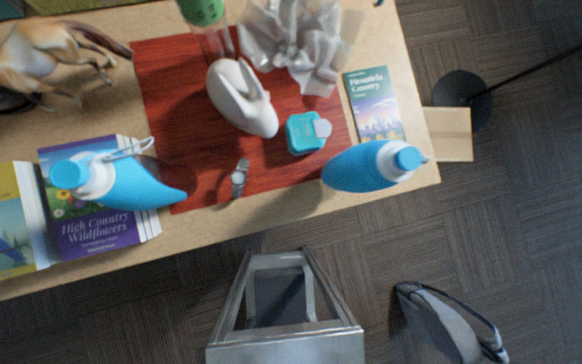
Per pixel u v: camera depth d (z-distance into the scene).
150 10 0.398
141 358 1.099
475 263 1.313
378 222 1.260
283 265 1.046
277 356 0.450
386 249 1.258
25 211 0.301
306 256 1.032
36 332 1.056
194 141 0.394
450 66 1.352
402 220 1.276
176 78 0.395
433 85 1.334
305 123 0.372
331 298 0.614
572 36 1.457
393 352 1.236
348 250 1.234
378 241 1.255
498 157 1.360
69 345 1.068
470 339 0.877
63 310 1.072
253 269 1.030
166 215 0.386
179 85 0.395
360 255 1.240
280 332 0.481
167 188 0.268
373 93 0.431
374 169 0.226
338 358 0.463
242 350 0.444
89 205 0.319
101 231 0.319
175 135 0.391
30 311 1.057
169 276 1.130
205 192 0.392
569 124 1.425
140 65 0.390
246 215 0.401
